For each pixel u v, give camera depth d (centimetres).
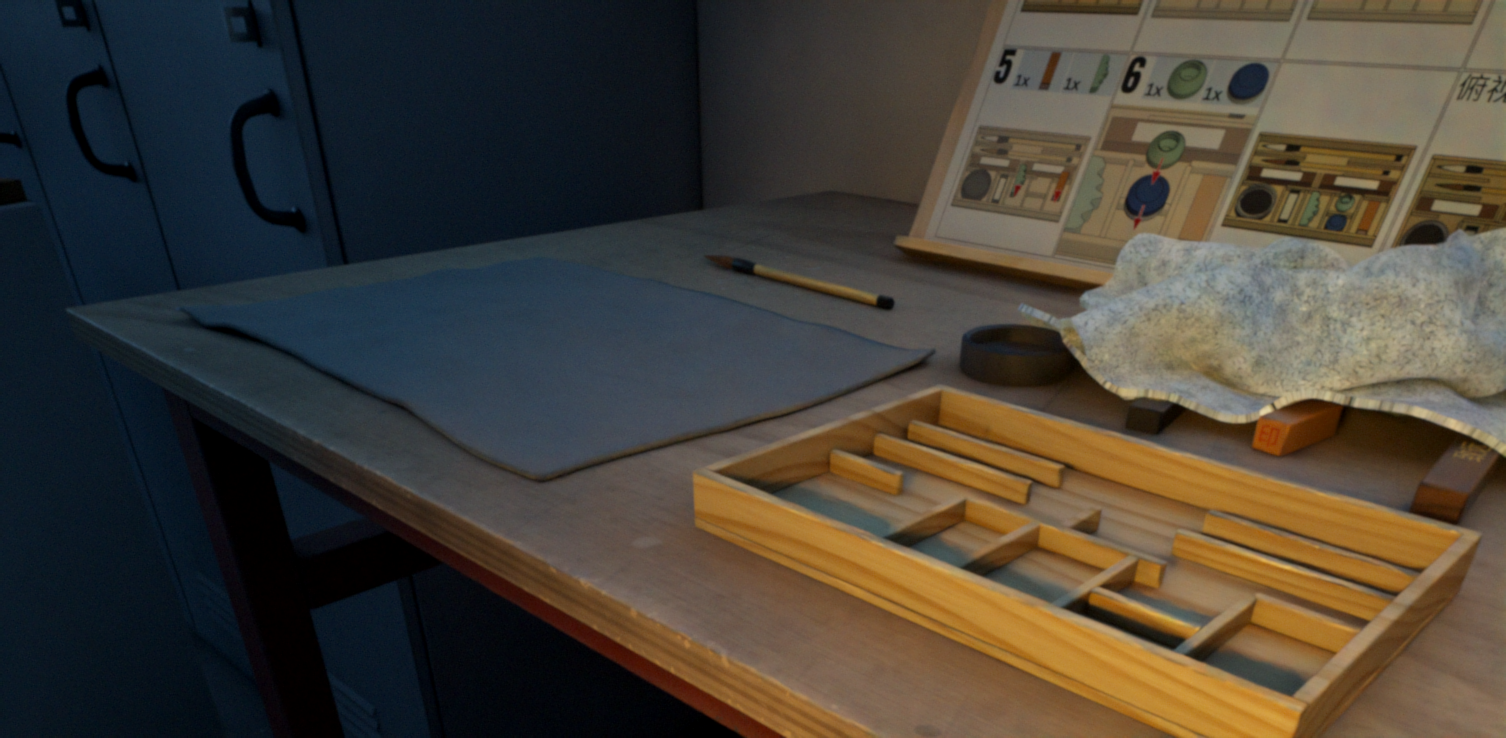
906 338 61.6
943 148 78.1
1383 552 36.8
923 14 94.7
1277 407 47.2
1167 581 35.7
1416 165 59.6
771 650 32.4
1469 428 43.6
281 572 74.3
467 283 70.7
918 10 94.8
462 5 94.3
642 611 34.4
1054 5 73.0
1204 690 27.6
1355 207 61.5
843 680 31.1
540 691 133.7
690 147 117.4
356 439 46.9
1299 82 63.4
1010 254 74.6
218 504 69.5
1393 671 31.9
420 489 42.4
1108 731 29.1
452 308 65.1
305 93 88.6
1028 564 36.6
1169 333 50.3
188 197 110.1
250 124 94.5
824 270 76.2
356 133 92.3
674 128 115.0
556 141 105.8
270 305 64.7
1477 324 54.9
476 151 100.5
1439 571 32.5
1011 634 31.3
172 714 148.7
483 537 39.7
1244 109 65.3
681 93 113.9
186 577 170.2
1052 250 72.7
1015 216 74.4
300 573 75.6
